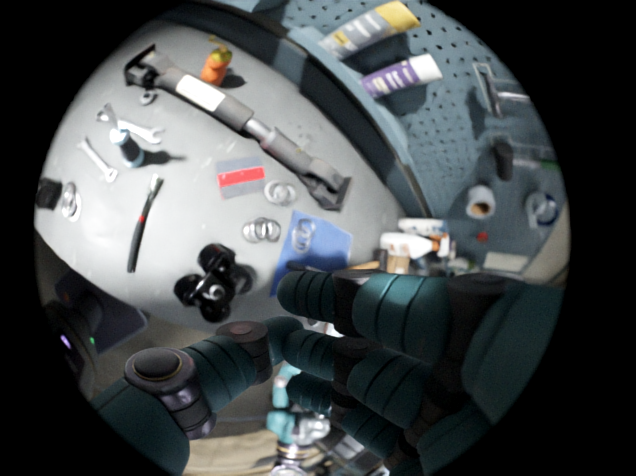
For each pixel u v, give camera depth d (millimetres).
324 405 74
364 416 56
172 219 280
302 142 433
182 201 288
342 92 375
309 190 419
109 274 199
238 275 321
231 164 334
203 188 310
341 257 549
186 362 50
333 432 852
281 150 337
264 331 92
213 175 318
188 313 305
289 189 411
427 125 335
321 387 86
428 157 435
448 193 517
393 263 719
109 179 180
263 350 85
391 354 62
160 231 267
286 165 413
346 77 235
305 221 459
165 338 923
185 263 301
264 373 82
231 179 335
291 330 105
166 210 271
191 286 262
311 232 473
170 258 282
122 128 117
